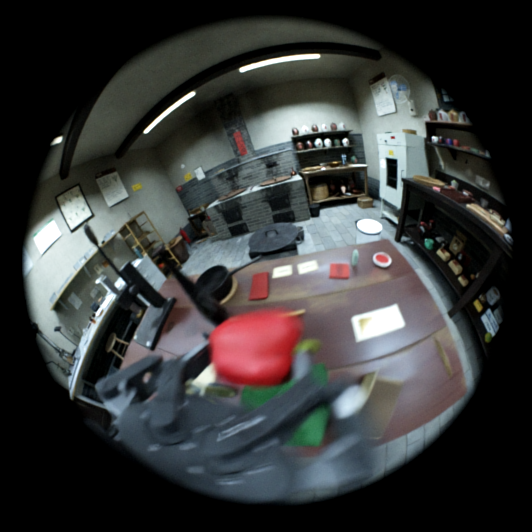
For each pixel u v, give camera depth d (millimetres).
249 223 2554
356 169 1968
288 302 390
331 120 1773
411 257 1109
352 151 2137
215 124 1971
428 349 139
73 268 682
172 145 2177
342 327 284
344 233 1837
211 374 271
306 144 2112
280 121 1940
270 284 464
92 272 1002
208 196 3124
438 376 80
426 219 1068
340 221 2107
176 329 416
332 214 2353
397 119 782
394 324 228
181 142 2164
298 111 1750
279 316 103
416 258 1065
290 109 1738
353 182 2412
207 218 2799
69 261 620
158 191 2423
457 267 515
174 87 661
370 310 284
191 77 620
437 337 138
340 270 408
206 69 569
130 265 390
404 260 338
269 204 2289
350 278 378
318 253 506
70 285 603
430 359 120
